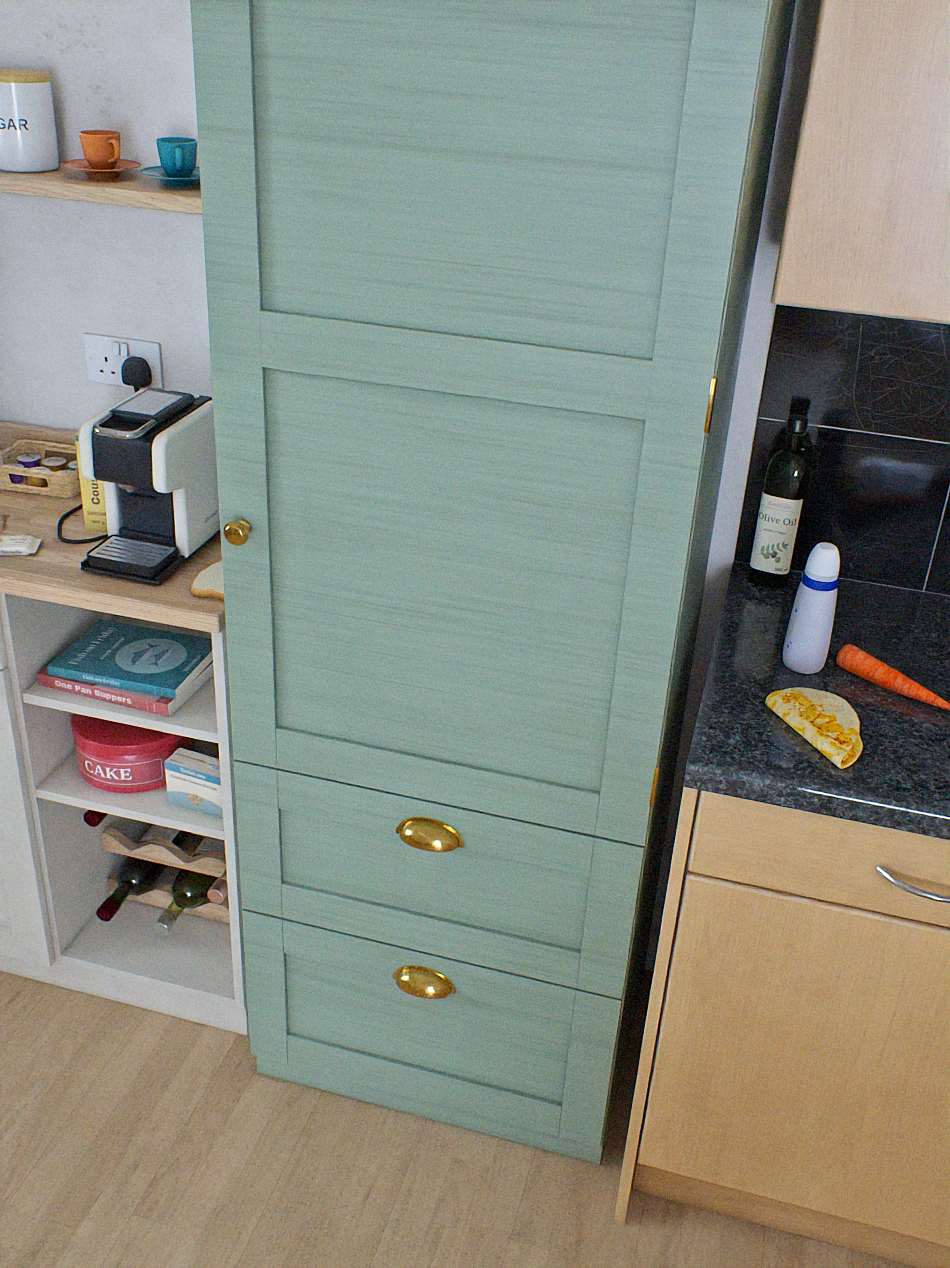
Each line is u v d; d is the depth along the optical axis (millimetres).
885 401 1827
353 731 1748
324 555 1625
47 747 2114
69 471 2144
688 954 1665
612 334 1387
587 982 1838
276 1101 2135
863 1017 1634
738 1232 1960
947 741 1573
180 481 1842
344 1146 2062
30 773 2083
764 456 1915
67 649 2056
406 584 1612
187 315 2081
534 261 1373
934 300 1451
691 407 1393
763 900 1590
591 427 1444
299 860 1892
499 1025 1940
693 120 1255
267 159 1401
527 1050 1949
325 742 1761
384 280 1430
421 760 1729
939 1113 1675
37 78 1855
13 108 1855
